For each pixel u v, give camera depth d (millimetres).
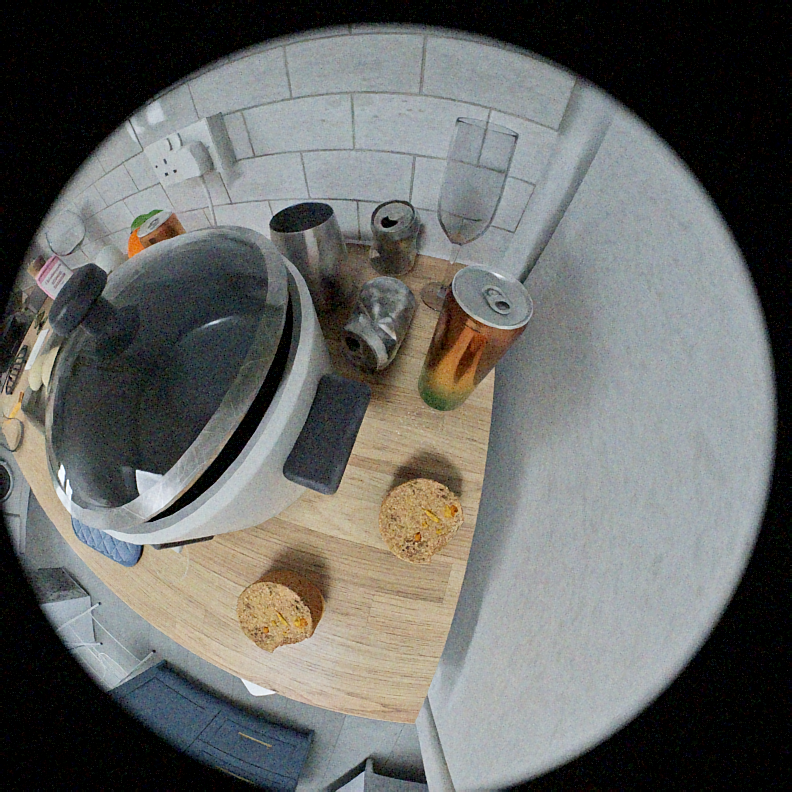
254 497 124
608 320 132
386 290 238
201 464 85
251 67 94
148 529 92
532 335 256
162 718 351
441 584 210
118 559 186
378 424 260
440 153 200
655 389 89
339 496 236
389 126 178
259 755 407
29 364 284
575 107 95
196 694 611
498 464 280
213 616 188
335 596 205
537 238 271
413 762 594
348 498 236
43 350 283
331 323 300
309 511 230
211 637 179
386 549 221
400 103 150
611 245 123
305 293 140
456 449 253
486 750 81
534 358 243
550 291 221
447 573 214
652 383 92
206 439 87
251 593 169
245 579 205
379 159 221
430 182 239
